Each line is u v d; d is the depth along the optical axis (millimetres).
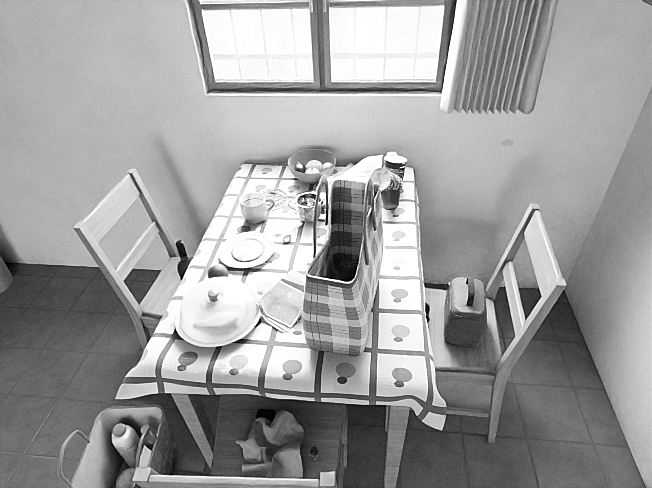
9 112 2047
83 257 2618
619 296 1827
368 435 1793
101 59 1838
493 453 1718
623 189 1829
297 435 1306
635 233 1732
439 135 1886
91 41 1794
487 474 1659
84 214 2399
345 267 1379
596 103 1730
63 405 1952
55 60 1862
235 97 1879
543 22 1508
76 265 2669
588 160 1883
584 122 1782
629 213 1779
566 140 1838
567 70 1665
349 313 1043
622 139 1809
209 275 1357
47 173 2249
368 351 1200
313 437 1332
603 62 1634
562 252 2206
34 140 2130
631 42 1582
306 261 1492
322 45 1753
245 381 1158
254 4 1666
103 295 2469
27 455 1787
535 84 1632
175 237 2433
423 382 1116
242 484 831
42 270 2653
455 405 1878
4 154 2203
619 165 1867
